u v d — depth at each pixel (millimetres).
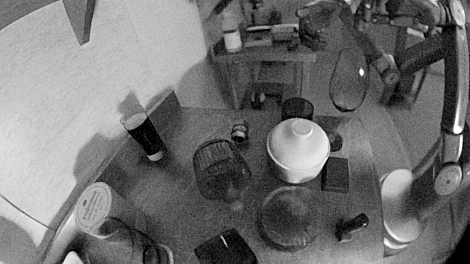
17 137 167
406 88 1057
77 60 298
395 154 812
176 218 281
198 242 234
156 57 560
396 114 1089
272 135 279
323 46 314
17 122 168
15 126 163
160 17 545
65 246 181
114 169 353
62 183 262
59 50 248
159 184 356
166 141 474
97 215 188
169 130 512
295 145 238
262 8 2811
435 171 122
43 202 201
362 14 180
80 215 187
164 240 244
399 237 262
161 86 602
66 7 222
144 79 520
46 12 188
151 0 485
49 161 238
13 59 145
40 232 165
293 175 237
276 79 2229
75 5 212
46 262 115
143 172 395
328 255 151
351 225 144
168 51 617
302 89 810
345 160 264
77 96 311
